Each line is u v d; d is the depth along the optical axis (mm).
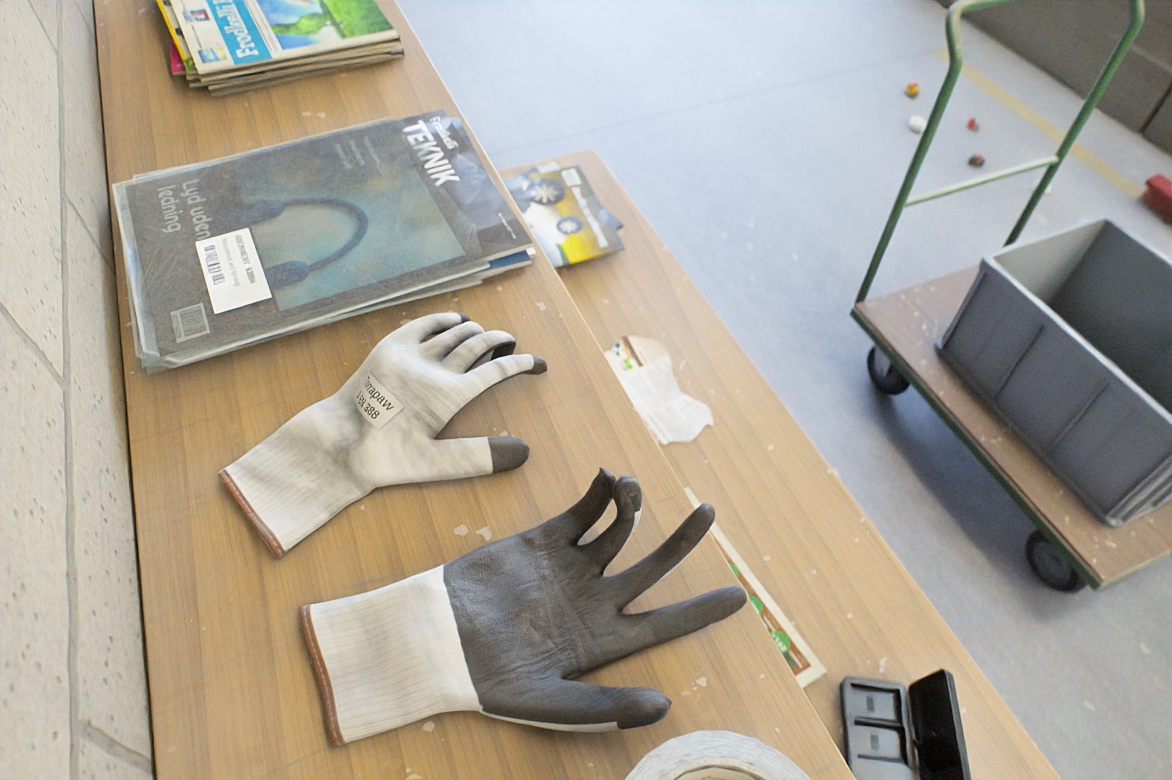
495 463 495
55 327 461
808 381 2276
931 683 855
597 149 2985
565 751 402
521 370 529
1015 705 1706
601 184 1466
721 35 3557
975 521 1992
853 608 947
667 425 1114
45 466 387
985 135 3085
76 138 645
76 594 376
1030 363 1781
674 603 454
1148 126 3053
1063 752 1647
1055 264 1967
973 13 3625
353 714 401
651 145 3007
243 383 552
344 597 453
